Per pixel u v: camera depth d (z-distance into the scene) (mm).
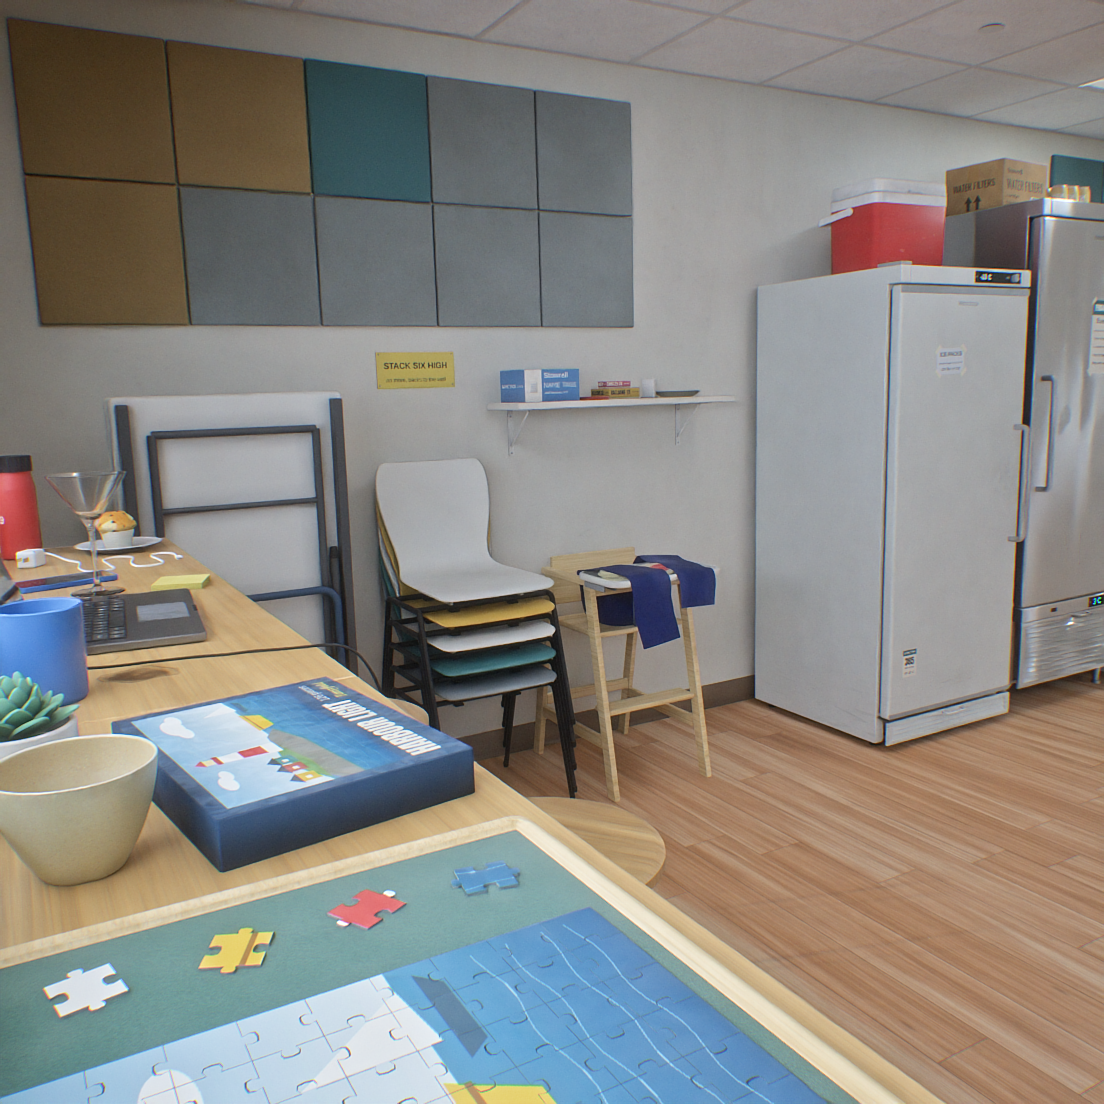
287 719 799
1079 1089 1883
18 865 636
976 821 3031
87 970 504
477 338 3437
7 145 2684
